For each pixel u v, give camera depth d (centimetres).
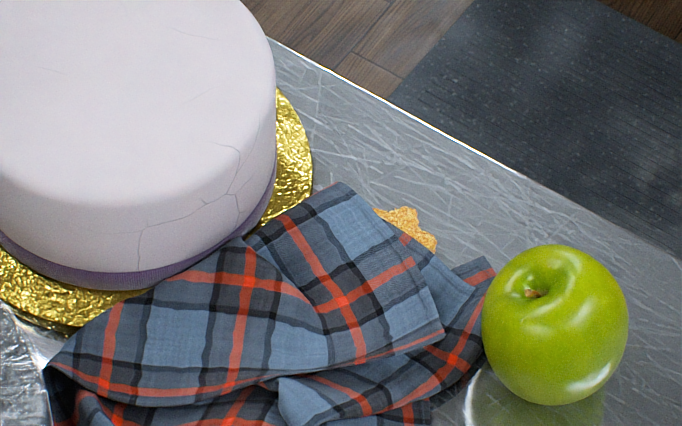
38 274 116.0
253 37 115.3
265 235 116.0
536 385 108.3
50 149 109.3
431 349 114.7
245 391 111.0
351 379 110.6
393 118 126.3
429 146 125.0
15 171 108.4
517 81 245.9
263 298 113.5
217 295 113.7
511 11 253.3
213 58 114.1
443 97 243.6
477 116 241.9
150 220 109.7
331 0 253.7
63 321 114.0
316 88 127.6
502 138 240.0
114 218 108.9
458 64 247.3
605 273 108.7
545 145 239.6
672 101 244.8
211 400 111.1
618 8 255.0
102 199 107.7
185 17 116.0
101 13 115.9
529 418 112.7
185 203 109.7
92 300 115.0
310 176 121.5
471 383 114.0
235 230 115.9
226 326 113.8
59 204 108.3
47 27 115.0
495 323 108.0
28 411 102.9
